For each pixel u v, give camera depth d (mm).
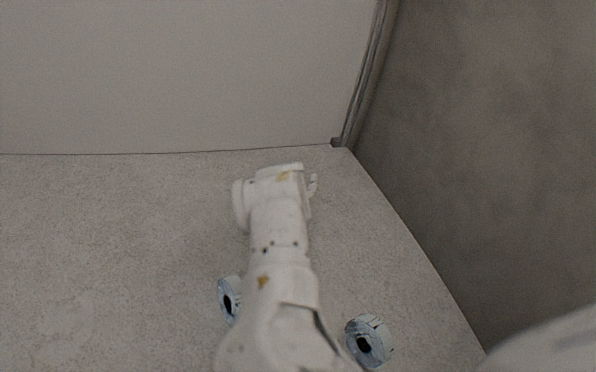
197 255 741
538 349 71
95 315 612
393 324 519
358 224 775
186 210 867
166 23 883
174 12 870
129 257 741
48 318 601
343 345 507
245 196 454
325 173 960
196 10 869
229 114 1019
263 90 983
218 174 985
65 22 875
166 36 900
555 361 52
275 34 902
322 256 706
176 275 696
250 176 971
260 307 311
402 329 503
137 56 925
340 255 700
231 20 882
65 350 542
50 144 1055
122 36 897
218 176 977
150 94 980
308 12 873
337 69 957
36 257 734
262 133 1057
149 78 956
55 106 991
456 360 401
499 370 79
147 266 719
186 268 711
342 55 935
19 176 980
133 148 1068
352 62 947
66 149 1065
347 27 894
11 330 570
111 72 945
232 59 935
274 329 283
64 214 856
